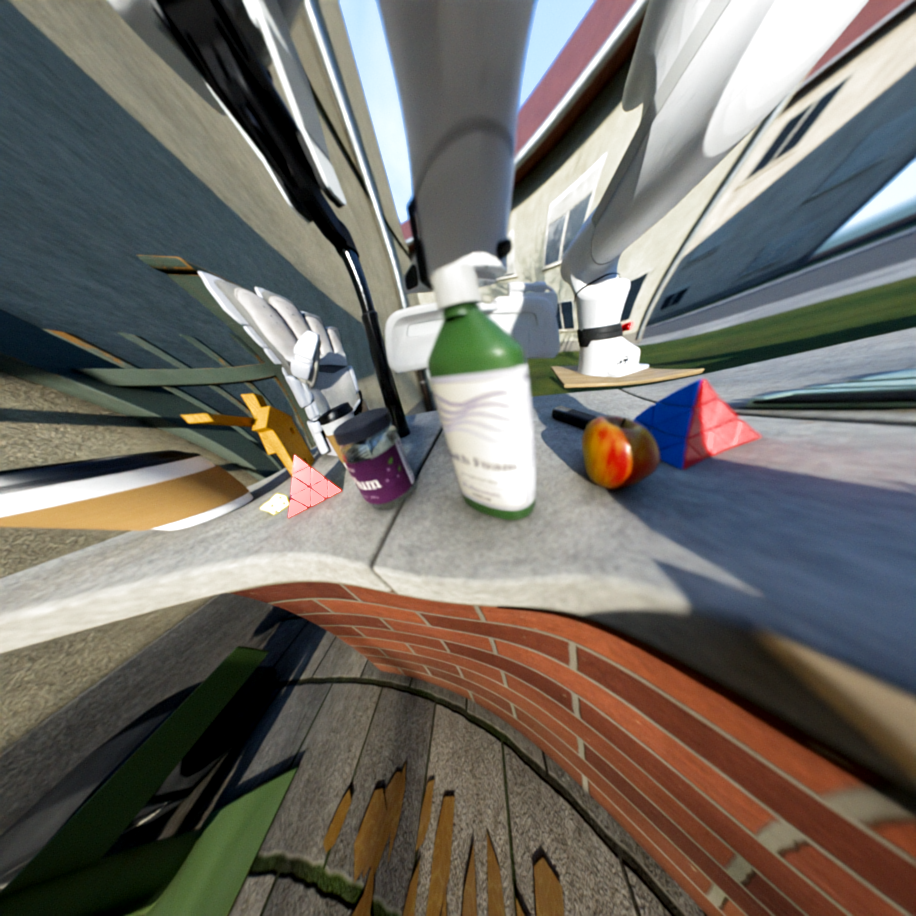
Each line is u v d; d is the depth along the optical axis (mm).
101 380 590
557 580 111
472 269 104
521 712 442
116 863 529
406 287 204
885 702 82
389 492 205
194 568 196
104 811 508
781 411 225
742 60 304
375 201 1899
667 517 129
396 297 2257
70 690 627
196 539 237
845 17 304
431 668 496
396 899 483
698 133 317
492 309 182
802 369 305
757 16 304
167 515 250
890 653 96
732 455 175
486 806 487
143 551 245
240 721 611
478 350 113
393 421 388
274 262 997
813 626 97
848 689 82
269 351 298
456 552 153
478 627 280
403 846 496
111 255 705
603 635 201
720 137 317
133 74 905
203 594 220
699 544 116
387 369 349
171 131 912
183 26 206
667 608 100
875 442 178
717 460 171
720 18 321
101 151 779
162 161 858
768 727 183
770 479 153
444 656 419
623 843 467
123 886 540
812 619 99
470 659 386
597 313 434
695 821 322
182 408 638
